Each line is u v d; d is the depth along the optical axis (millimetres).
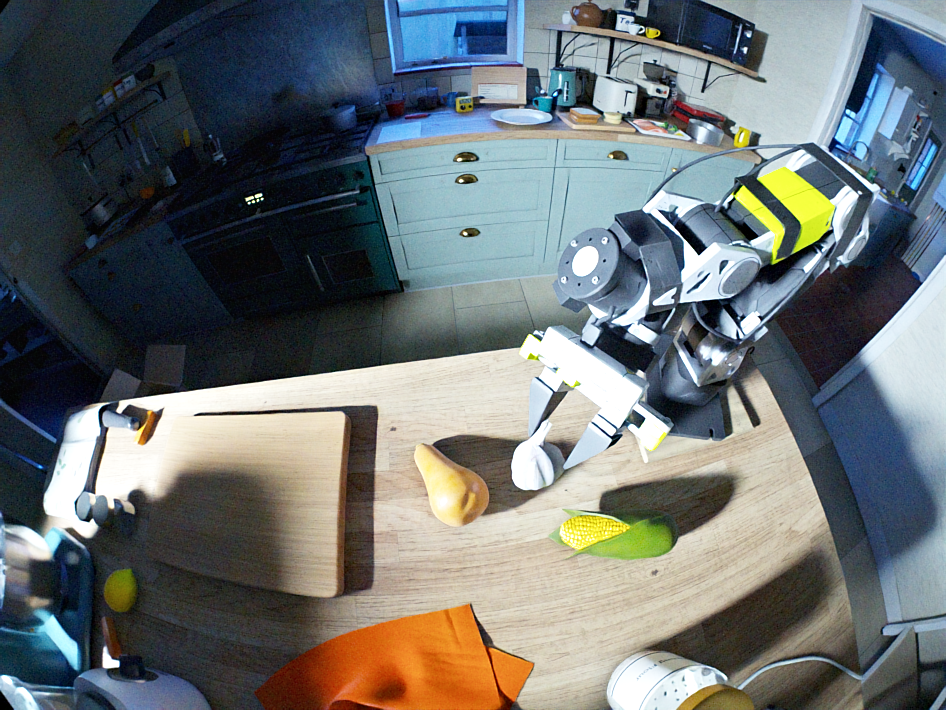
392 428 445
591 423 284
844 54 606
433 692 237
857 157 1706
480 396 474
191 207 1071
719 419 418
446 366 505
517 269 1899
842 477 1116
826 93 830
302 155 1252
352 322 1772
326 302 1831
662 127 1348
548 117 1235
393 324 1757
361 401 469
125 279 1222
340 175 1182
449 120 1274
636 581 319
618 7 1095
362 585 320
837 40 599
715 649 250
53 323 1014
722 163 1347
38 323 1404
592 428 283
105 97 678
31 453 648
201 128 1199
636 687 194
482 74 1332
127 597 219
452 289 1907
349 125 1301
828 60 719
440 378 492
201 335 1749
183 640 229
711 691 136
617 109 1322
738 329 305
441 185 1344
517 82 1348
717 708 123
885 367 912
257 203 1177
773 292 279
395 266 1692
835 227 188
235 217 1194
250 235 1295
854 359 1177
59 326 1068
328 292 1689
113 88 693
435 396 474
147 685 127
